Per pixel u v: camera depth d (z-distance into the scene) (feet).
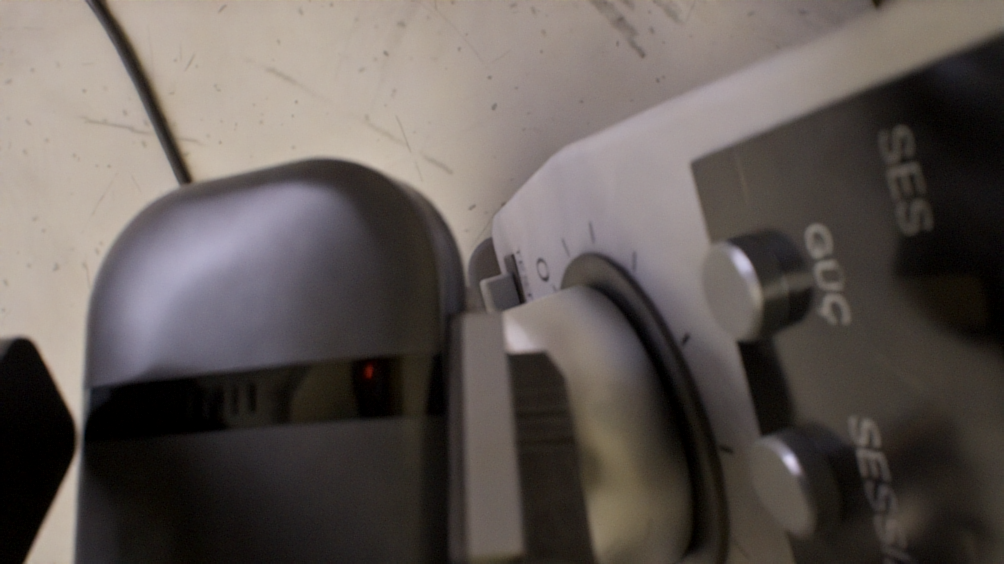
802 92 0.279
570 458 0.276
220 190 0.352
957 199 0.224
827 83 0.266
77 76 0.838
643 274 0.455
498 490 0.250
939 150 0.225
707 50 0.832
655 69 0.833
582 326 0.471
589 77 0.834
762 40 0.831
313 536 0.300
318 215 0.327
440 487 0.298
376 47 0.834
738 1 0.830
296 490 0.305
